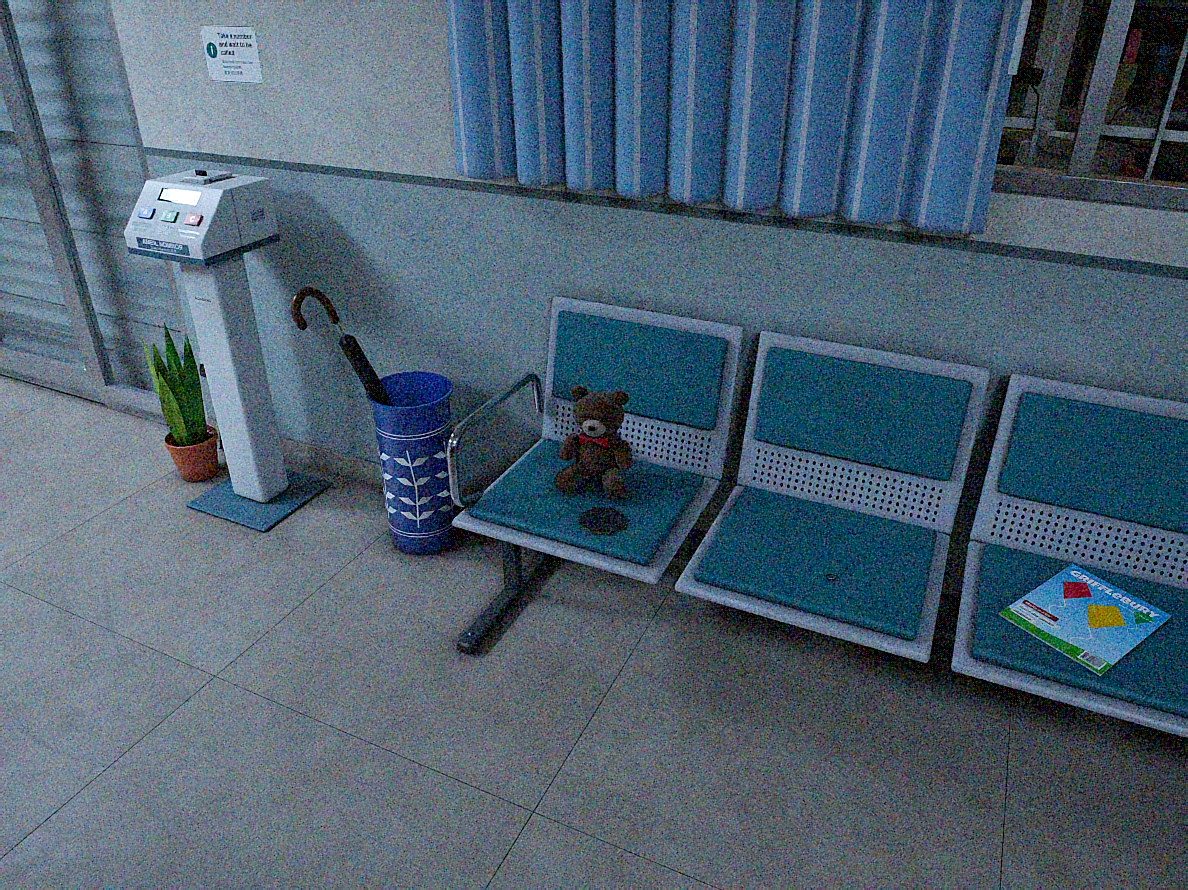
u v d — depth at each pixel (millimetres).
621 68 1799
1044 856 1662
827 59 1619
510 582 2318
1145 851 1669
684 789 1804
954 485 1887
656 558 1833
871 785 1814
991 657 1543
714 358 2022
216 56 2347
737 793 1796
